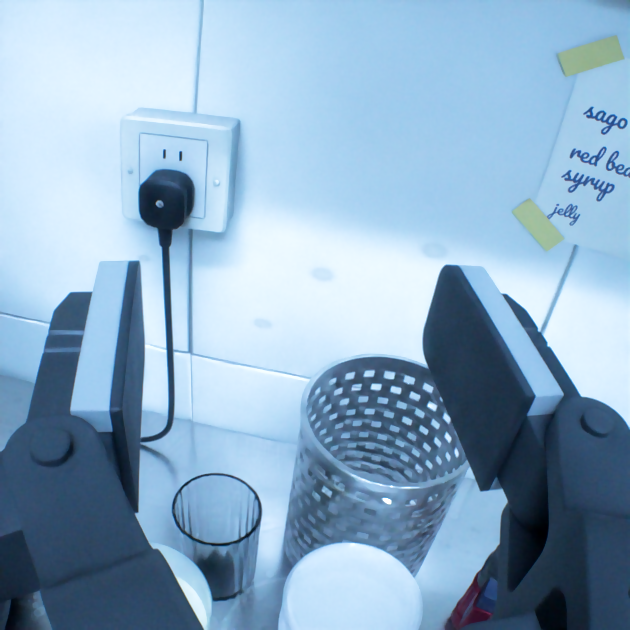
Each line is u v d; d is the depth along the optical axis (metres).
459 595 0.508
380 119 0.408
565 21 0.341
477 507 0.587
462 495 0.597
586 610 0.053
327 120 0.414
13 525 0.061
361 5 0.358
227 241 0.489
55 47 0.396
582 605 0.054
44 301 0.559
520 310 0.108
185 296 0.531
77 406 0.071
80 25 0.384
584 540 0.059
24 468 0.061
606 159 0.394
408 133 0.411
